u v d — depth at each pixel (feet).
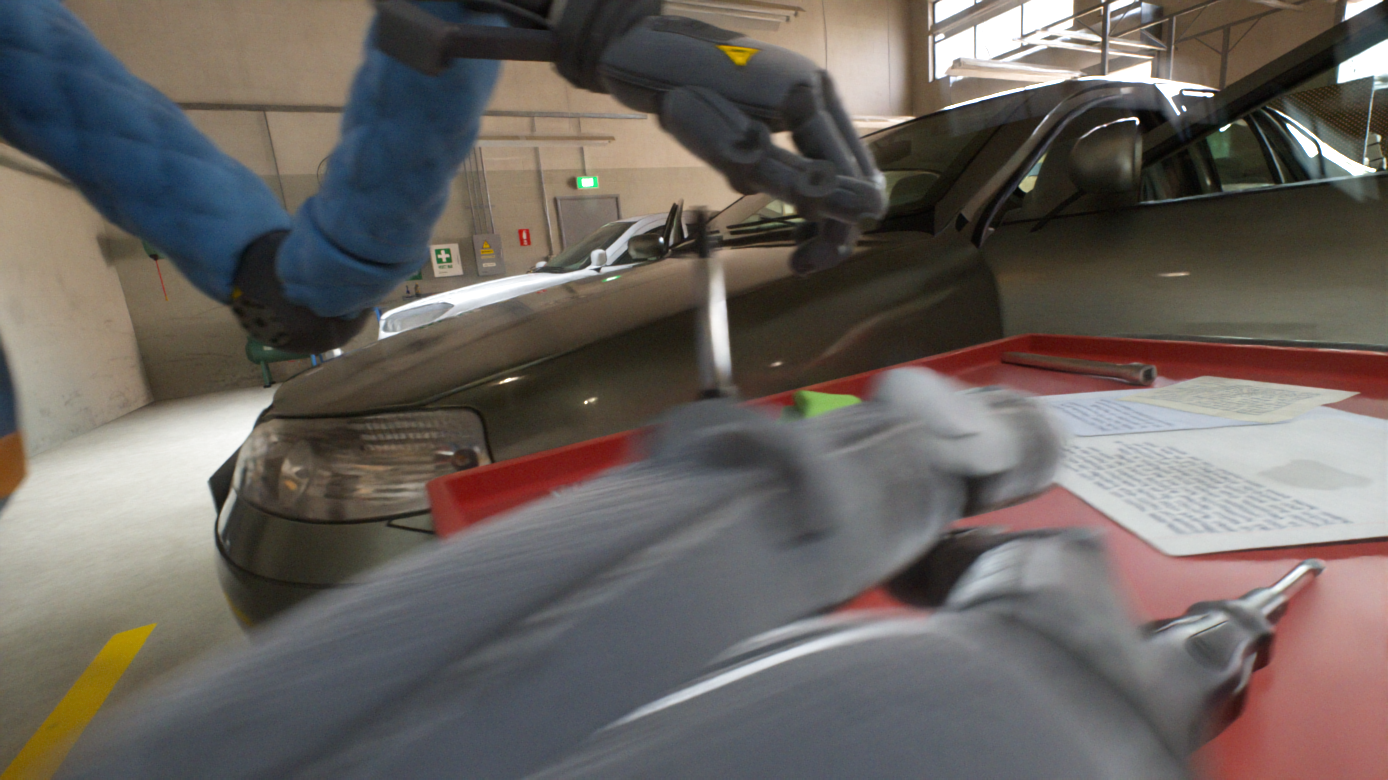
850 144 0.863
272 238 1.355
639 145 29.322
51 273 16.747
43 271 16.363
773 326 3.261
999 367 1.994
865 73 35.318
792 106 0.788
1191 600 0.697
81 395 17.030
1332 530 0.802
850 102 35.085
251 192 1.347
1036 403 0.276
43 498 10.700
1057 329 3.810
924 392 0.245
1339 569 0.727
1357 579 0.705
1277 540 0.791
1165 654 0.493
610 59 0.860
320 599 2.737
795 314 3.344
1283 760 0.486
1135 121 3.195
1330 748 0.492
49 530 8.969
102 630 5.891
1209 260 3.310
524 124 26.657
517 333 3.661
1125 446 1.168
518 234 27.179
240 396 20.740
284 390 4.064
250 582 2.923
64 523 9.219
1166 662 0.485
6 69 1.110
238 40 21.622
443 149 1.089
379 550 2.694
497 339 3.632
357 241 1.179
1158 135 3.697
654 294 3.907
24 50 1.131
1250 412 1.286
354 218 1.150
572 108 27.556
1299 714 0.528
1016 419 0.258
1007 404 0.266
